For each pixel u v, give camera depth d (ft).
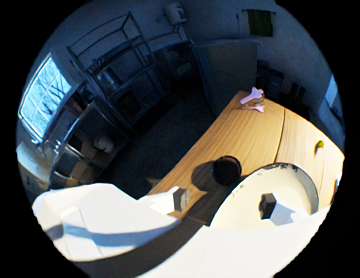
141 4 1.754
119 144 4.102
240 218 0.308
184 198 0.253
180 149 3.674
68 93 2.293
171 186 0.543
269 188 0.324
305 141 0.313
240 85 2.139
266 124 0.531
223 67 1.776
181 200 0.236
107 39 2.336
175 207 0.244
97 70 2.969
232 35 2.993
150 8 2.233
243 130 0.582
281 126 0.468
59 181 1.853
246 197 0.349
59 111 2.221
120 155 4.696
